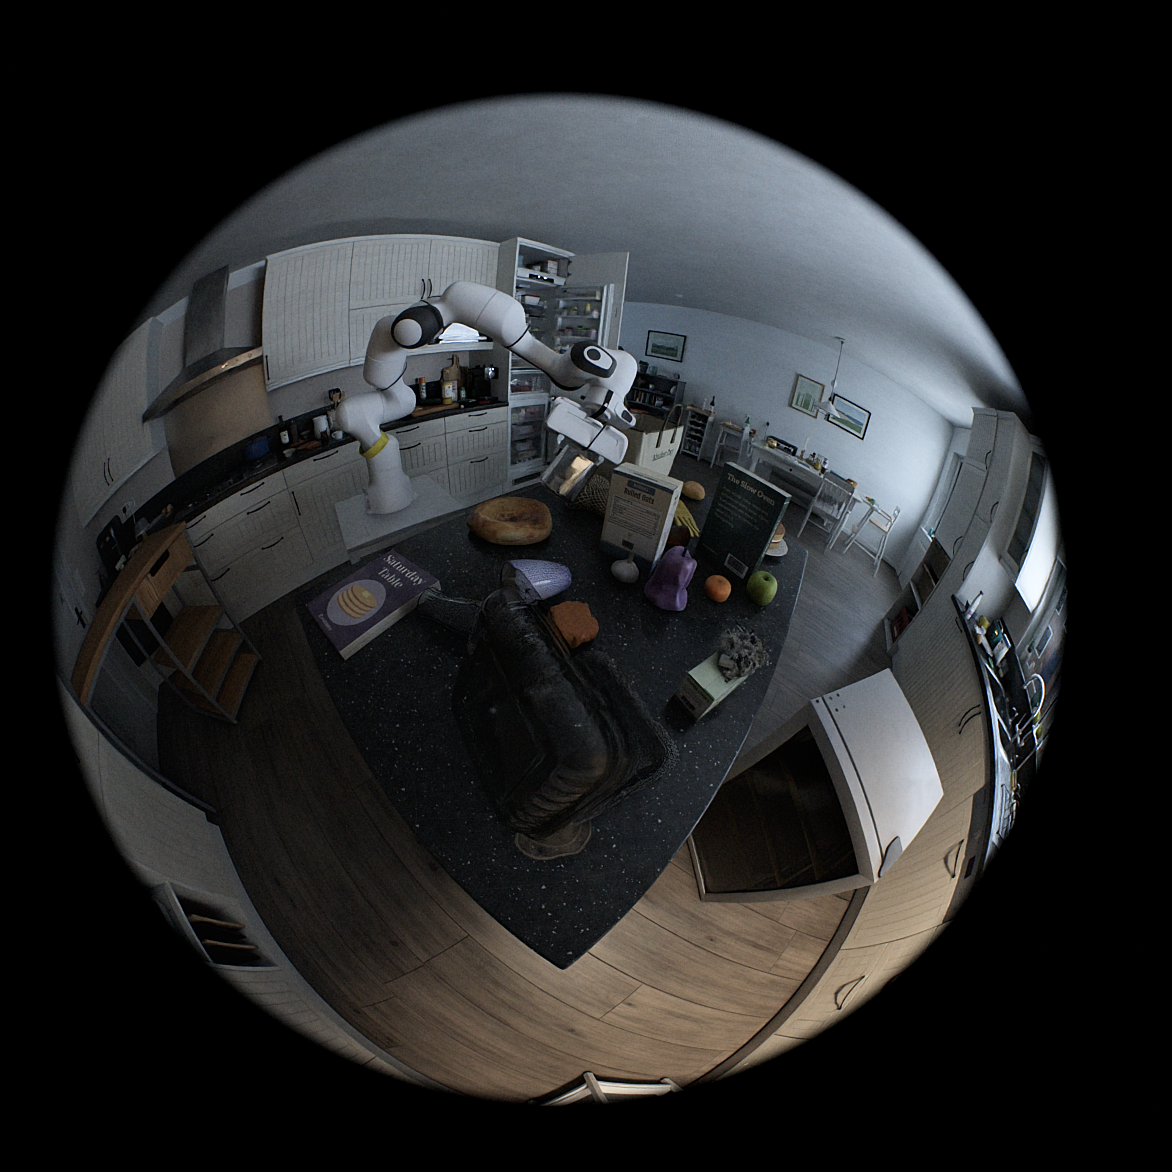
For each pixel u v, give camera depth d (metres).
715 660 0.462
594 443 0.683
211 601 1.256
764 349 3.048
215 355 0.654
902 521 2.689
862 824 0.313
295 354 1.106
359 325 1.295
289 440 1.636
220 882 0.312
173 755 0.710
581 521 0.875
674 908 0.771
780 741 0.620
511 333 0.545
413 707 0.442
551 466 0.655
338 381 1.679
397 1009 0.291
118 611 0.320
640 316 3.963
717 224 0.774
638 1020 0.353
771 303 1.870
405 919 0.665
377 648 0.512
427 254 1.193
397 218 0.781
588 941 0.222
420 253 1.156
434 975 0.494
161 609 0.899
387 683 0.465
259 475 1.233
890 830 0.274
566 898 0.266
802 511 3.738
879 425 2.380
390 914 0.664
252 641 1.460
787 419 3.424
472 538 0.778
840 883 0.287
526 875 0.286
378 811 0.979
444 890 0.794
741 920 0.674
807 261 0.713
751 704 0.480
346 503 0.970
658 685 0.507
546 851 0.312
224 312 0.540
